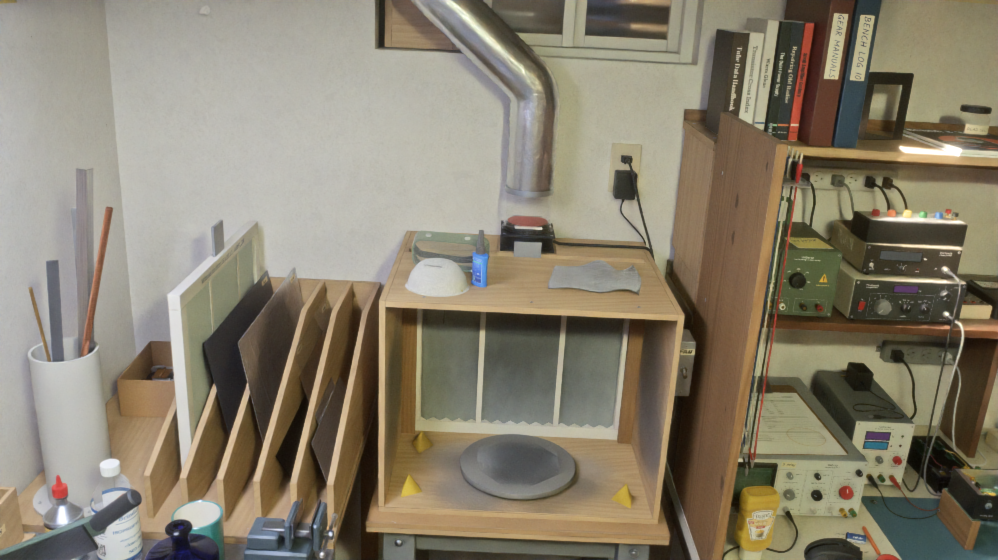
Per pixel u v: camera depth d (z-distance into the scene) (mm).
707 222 1669
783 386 2010
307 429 1605
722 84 1706
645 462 1800
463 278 1625
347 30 1880
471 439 1968
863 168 1961
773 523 1578
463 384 1968
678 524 1910
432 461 1868
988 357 1946
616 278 1731
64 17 1694
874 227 1726
